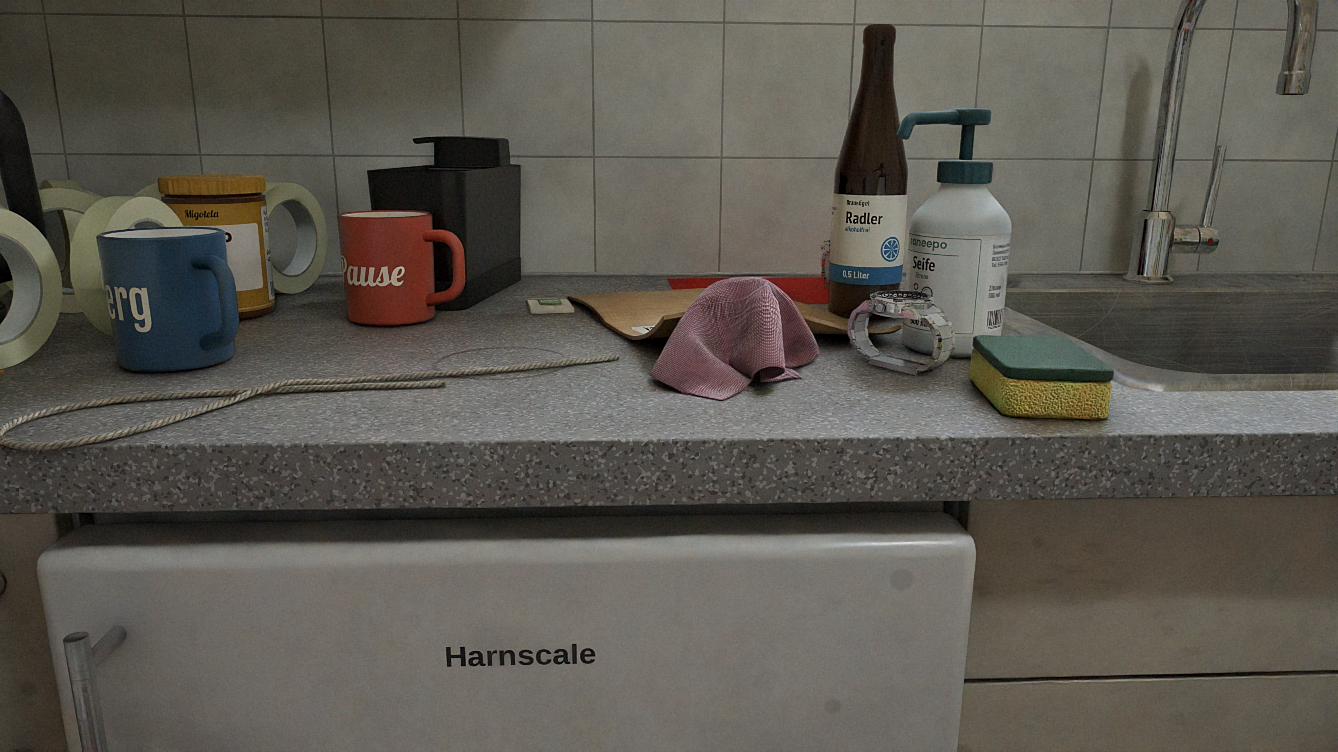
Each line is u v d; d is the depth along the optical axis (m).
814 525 0.565
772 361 0.623
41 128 1.046
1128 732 0.634
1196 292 1.039
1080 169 1.118
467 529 0.557
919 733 0.579
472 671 0.552
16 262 0.689
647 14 1.049
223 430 0.533
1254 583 0.611
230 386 0.625
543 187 1.091
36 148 1.051
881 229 0.830
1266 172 1.131
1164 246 1.054
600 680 0.558
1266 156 1.126
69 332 0.788
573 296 0.944
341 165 1.072
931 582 0.554
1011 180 1.117
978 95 1.090
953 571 0.552
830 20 1.061
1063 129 1.105
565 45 1.053
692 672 0.560
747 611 0.552
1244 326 1.049
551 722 0.564
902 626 0.560
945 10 1.065
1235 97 1.106
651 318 0.842
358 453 0.515
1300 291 1.045
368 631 0.542
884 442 0.530
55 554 0.526
